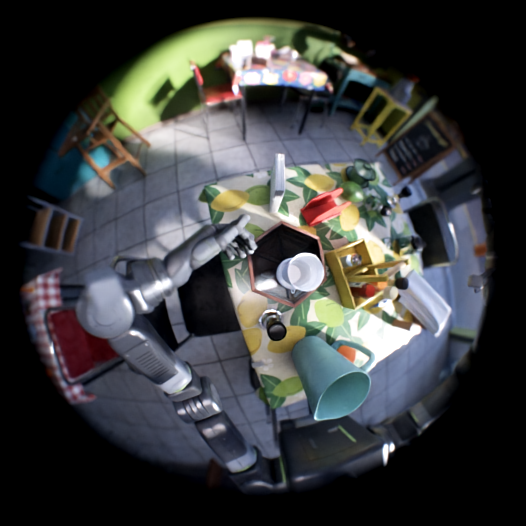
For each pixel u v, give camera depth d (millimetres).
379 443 153
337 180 469
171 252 175
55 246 830
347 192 406
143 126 1231
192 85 989
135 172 1247
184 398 201
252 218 431
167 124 1368
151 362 155
